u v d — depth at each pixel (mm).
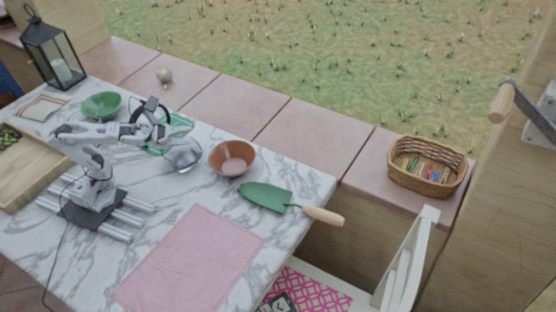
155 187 1136
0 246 1024
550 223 859
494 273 1060
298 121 1332
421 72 2732
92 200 1043
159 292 914
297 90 2659
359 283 1540
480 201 925
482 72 2698
